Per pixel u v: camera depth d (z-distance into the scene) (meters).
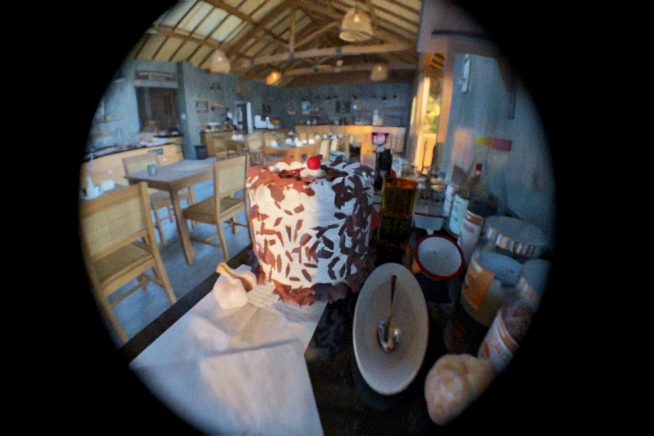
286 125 12.991
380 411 0.167
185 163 2.196
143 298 1.409
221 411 0.161
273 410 0.167
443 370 0.154
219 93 8.205
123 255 1.129
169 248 2.049
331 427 0.157
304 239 0.265
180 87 6.363
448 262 0.345
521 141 0.380
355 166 0.364
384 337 0.232
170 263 1.823
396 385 0.175
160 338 0.224
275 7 5.872
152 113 7.620
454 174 0.853
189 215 1.760
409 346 0.223
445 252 0.352
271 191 0.256
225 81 8.371
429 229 0.459
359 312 0.259
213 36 5.952
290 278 0.293
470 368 0.147
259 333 0.243
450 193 0.463
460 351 0.216
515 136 0.407
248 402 0.172
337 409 0.171
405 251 0.412
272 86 11.487
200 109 7.490
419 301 0.275
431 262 0.351
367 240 0.340
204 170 1.841
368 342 0.230
